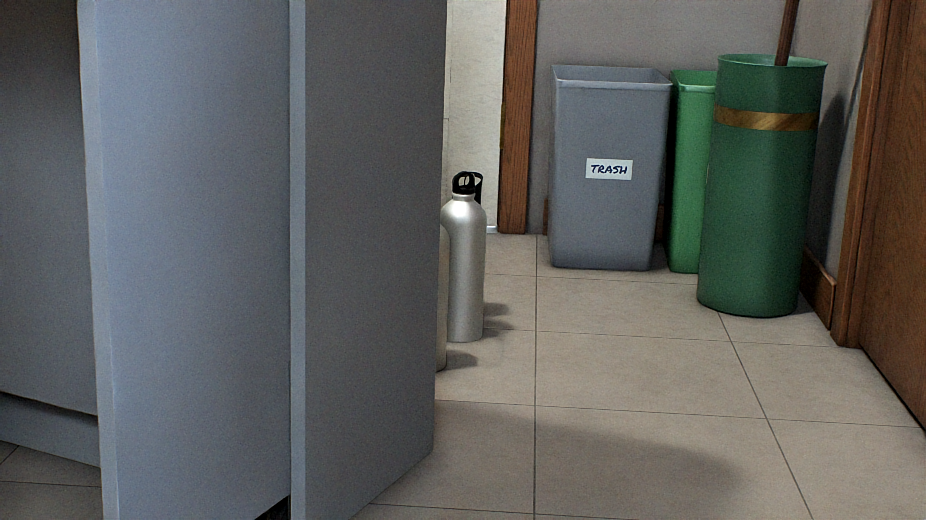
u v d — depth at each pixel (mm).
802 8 2479
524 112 2595
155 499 1073
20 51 1327
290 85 1162
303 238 1198
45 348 1419
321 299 1245
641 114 2320
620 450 1587
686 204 2370
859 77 2021
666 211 2537
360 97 1255
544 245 2588
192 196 1056
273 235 1183
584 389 1792
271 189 1167
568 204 2379
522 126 2604
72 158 1331
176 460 1093
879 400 1793
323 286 1244
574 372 1858
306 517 1285
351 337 1316
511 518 1395
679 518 1410
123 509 1034
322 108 1190
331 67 1194
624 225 2389
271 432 1234
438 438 1603
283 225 1196
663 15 2536
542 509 1419
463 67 2592
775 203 2095
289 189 1196
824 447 1621
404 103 1347
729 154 2106
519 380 1817
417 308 1457
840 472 1547
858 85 2025
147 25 969
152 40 977
